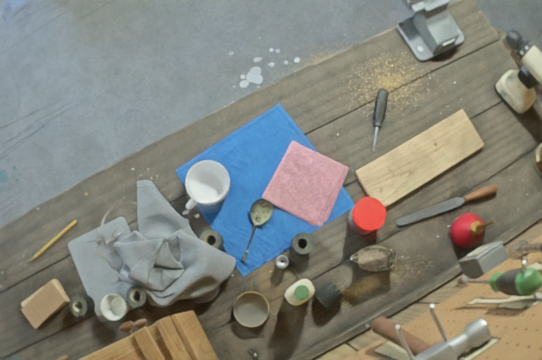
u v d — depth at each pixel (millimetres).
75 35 2355
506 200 1294
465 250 1268
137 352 976
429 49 1360
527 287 526
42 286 1243
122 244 1226
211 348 1194
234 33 2354
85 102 2286
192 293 1200
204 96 2292
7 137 2254
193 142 1318
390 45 1376
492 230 1278
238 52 2334
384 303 1243
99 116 2273
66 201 1287
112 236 1266
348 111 1337
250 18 2369
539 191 1299
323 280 1253
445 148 1300
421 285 1244
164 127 2263
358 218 1187
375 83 1353
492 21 2388
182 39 2347
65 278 1248
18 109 2281
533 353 391
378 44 1376
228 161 1308
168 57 2329
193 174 1267
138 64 2323
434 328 719
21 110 2280
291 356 1217
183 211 1284
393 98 1345
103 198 1289
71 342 1216
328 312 1238
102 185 1296
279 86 1349
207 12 2376
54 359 1206
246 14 2374
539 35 2381
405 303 1184
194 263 1204
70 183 2212
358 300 1244
